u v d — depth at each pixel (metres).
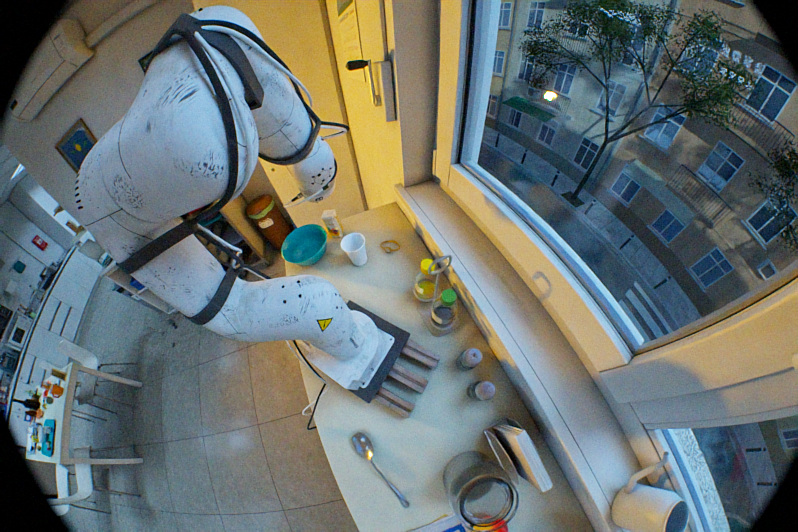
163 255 0.114
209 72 0.052
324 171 0.295
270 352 1.288
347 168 1.307
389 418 0.377
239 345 1.305
